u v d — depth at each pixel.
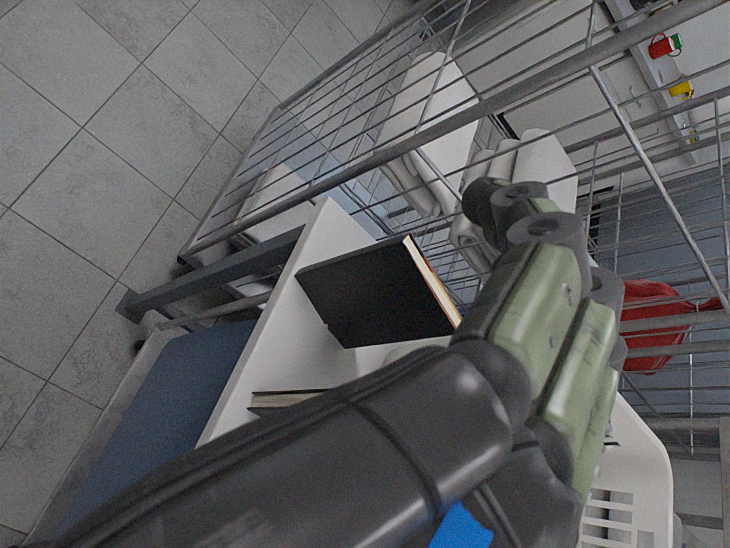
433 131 0.836
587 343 0.097
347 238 0.869
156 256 1.595
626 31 0.622
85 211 1.476
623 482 0.977
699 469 2.913
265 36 2.076
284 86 2.095
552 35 2.656
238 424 0.669
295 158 1.839
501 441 0.066
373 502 0.060
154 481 0.062
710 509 2.766
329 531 0.058
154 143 1.661
